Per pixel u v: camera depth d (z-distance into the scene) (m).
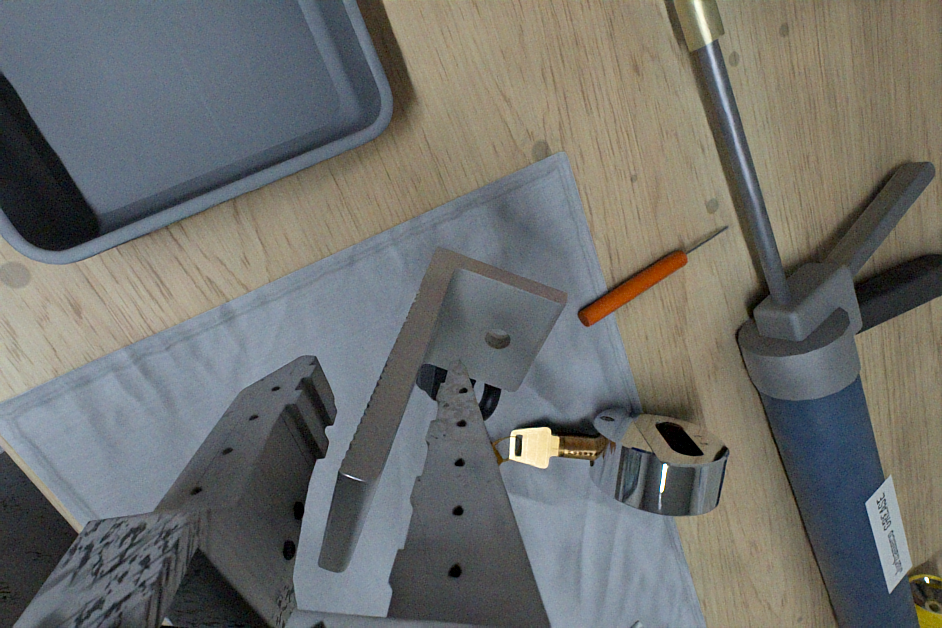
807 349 0.286
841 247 0.319
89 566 0.066
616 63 0.262
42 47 0.186
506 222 0.263
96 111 0.196
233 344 0.235
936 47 0.330
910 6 0.315
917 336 0.397
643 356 0.315
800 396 0.301
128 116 0.199
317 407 0.121
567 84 0.256
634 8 0.258
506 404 0.290
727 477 0.366
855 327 0.312
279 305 0.237
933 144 0.351
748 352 0.310
